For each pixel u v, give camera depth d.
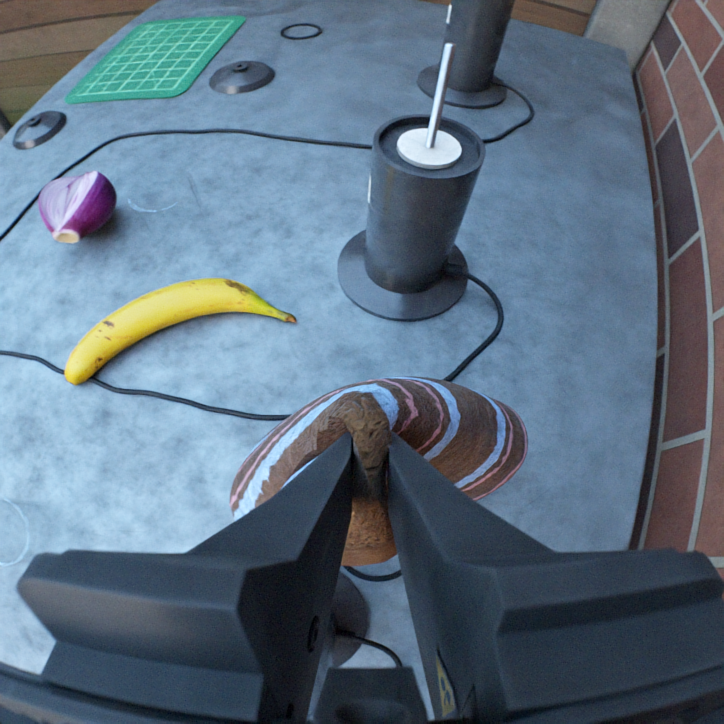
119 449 0.342
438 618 0.073
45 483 0.328
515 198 0.438
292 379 0.367
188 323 0.380
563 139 0.476
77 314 0.379
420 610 0.086
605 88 0.527
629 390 0.374
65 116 0.472
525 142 0.470
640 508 0.403
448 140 0.261
